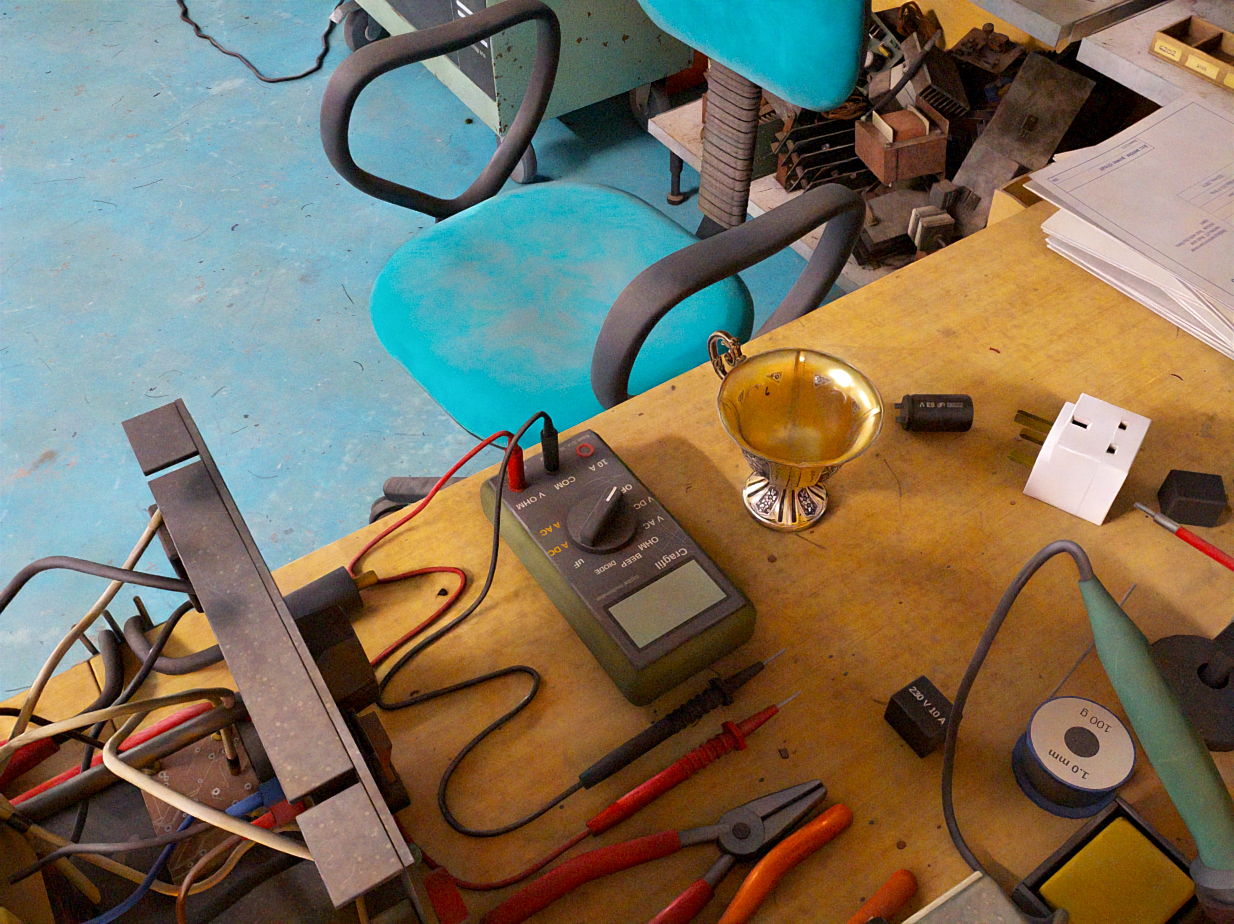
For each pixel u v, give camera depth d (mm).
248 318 2016
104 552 1670
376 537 668
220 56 2640
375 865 308
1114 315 798
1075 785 530
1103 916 495
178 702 409
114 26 2745
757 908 517
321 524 1699
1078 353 772
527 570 657
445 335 1211
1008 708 593
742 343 1225
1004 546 664
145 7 2807
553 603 631
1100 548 661
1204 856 432
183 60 2630
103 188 2291
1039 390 749
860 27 1051
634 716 593
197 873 366
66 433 1833
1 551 1674
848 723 588
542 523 635
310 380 1907
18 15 2790
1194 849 541
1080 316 798
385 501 1653
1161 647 604
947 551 662
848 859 540
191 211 2234
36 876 409
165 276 2099
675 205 2223
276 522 1703
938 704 568
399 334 1220
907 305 808
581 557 618
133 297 2060
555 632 628
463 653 620
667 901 528
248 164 2340
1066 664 610
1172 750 422
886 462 709
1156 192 850
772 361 654
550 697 601
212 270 2109
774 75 1155
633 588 604
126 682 611
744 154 1286
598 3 2043
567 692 603
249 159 2353
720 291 1252
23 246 2167
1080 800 544
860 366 767
